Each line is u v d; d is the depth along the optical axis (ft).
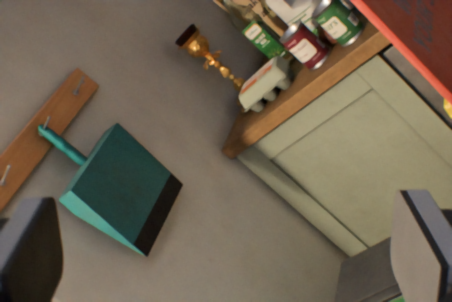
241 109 6.340
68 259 4.365
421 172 5.648
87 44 5.535
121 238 4.497
